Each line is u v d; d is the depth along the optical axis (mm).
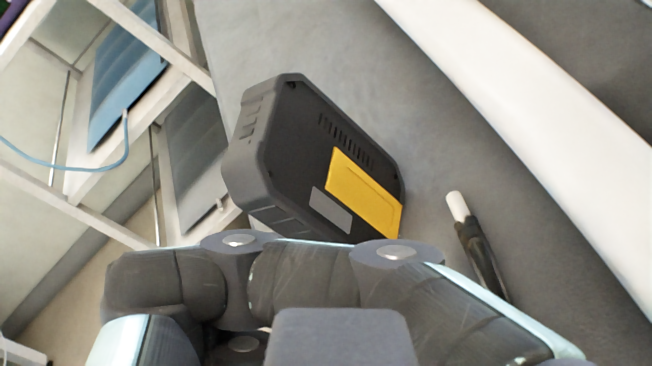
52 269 2197
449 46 307
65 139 1841
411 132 375
